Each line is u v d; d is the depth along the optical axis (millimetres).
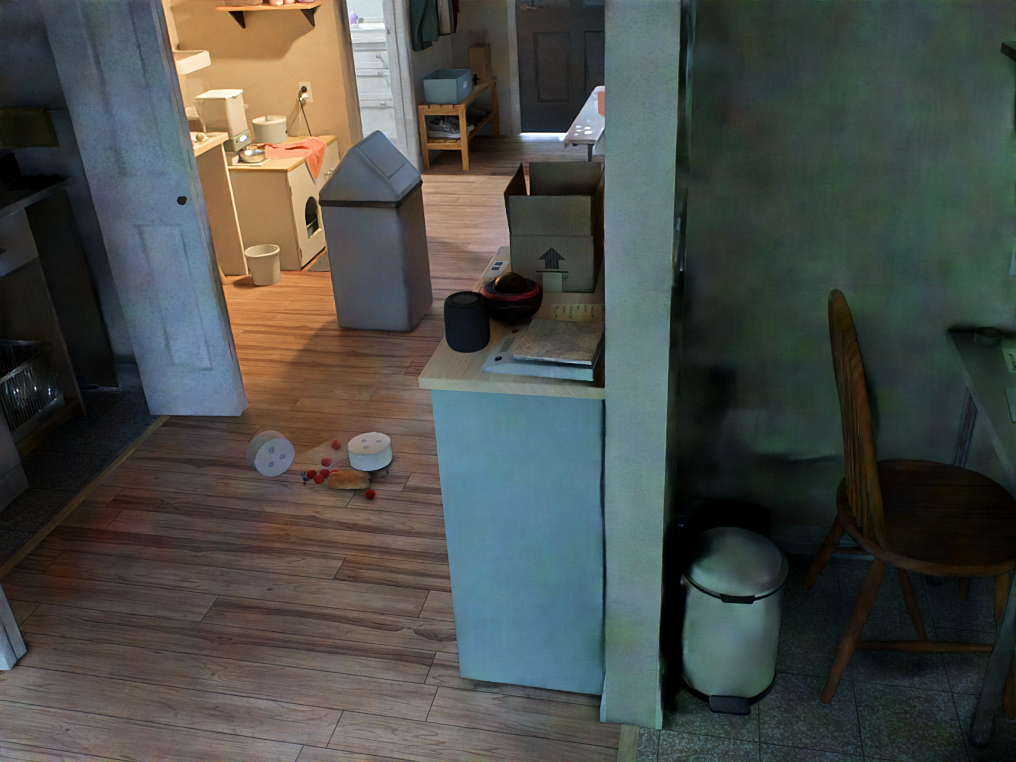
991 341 2240
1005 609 1945
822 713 2232
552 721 2251
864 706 2244
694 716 2243
